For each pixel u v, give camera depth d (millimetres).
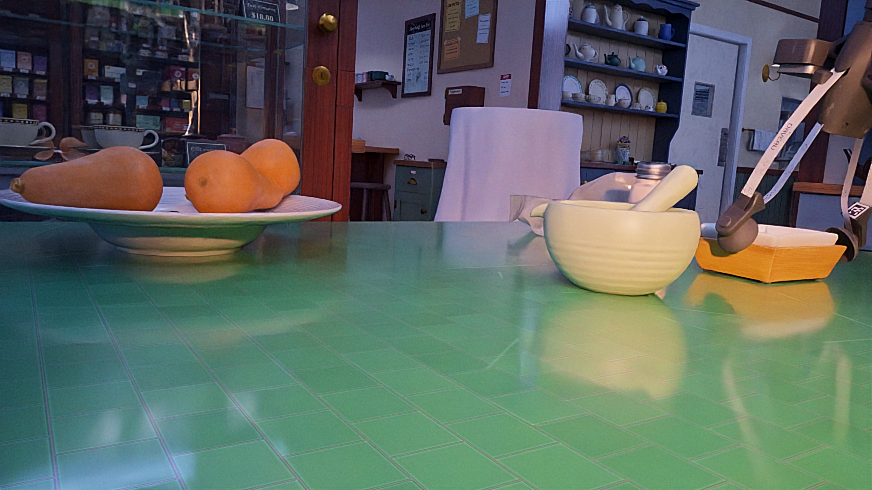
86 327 347
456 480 206
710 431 258
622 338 392
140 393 261
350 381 289
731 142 6045
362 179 5095
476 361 330
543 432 247
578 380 310
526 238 887
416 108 4779
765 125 6250
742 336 415
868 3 571
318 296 455
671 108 5218
